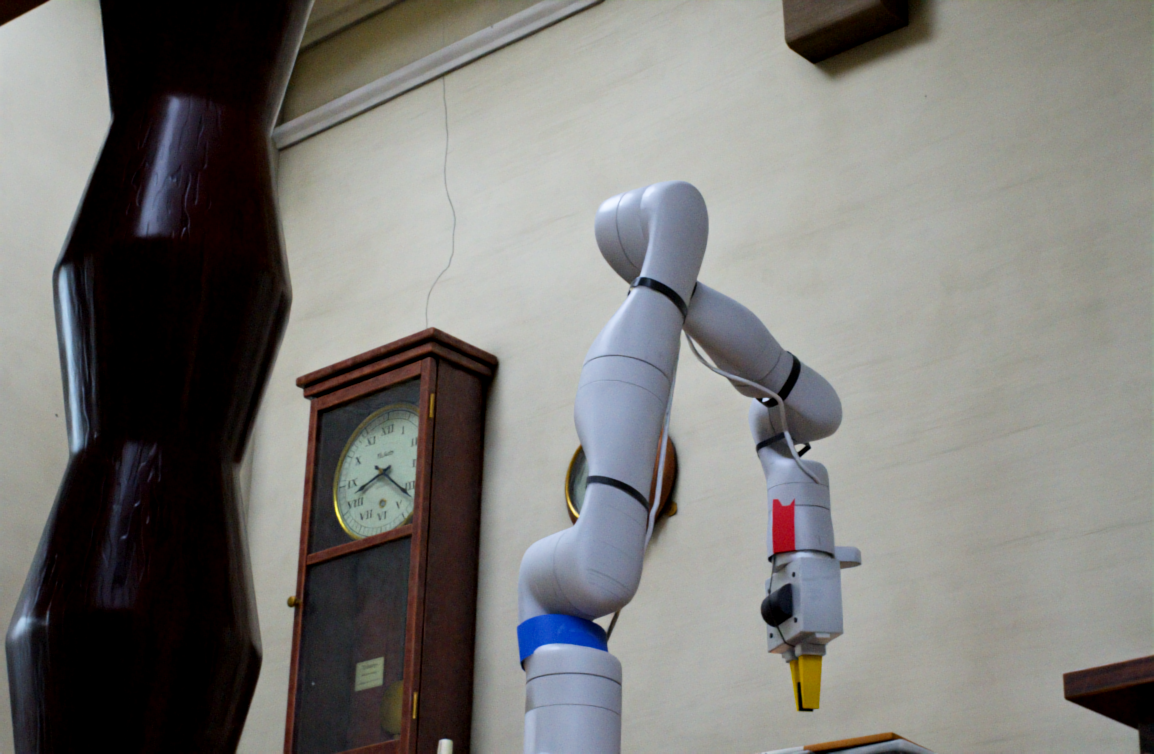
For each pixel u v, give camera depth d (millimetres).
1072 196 3180
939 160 3357
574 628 2314
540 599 2331
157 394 260
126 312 262
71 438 264
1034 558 3035
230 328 265
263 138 281
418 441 3712
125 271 263
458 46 4151
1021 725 2968
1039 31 3310
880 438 3267
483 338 3893
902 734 3084
